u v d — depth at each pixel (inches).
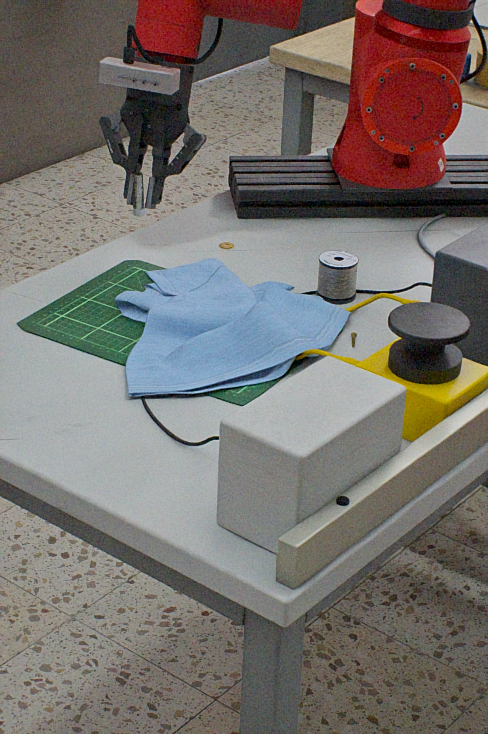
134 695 91.50
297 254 73.89
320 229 76.60
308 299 67.79
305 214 77.57
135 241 74.47
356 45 75.42
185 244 74.39
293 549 49.94
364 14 74.29
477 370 59.51
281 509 51.36
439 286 63.96
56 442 58.17
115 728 88.96
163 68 68.21
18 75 156.40
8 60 154.59
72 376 62.64
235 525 53.11
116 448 57.96
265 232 76.01
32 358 63.84
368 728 89.79
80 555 103.54
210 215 77.59
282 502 51.20
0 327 66.13
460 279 63.15
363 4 75.59
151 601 99.47
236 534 53.37
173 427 59.46
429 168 77.07
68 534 105.60
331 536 51.53
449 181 78.66
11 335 65.53
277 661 52.84
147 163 166.34
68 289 69.61
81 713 89.96
